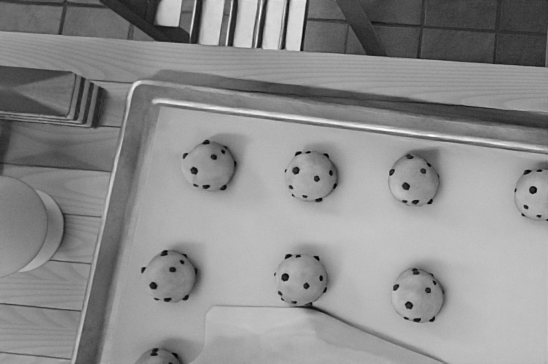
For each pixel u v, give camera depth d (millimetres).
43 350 713
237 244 715
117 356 703
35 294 722
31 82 693
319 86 740
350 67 741
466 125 701
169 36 962
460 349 687
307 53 746
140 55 756
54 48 763
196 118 737
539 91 726
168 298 687
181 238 719
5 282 726
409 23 1690
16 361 712
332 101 737
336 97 738
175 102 744
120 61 757
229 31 1154
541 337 684
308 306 689
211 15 1042
